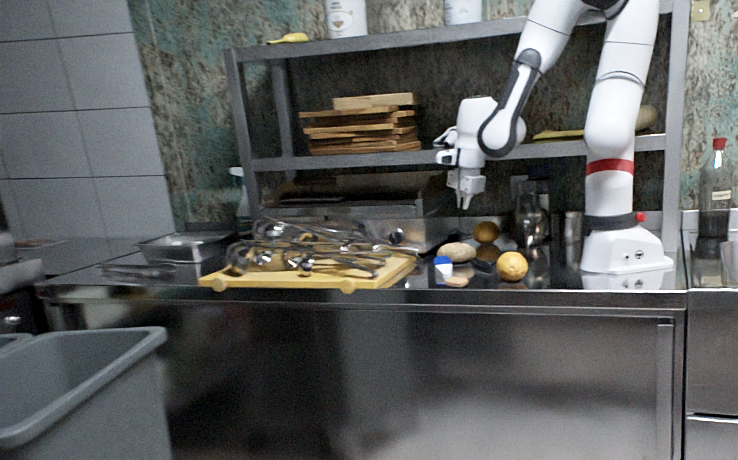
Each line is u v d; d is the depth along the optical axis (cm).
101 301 204.6
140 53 255.4
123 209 278.9
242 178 244.7
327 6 206.3
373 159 205.8
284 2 233.2
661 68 204.6
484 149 171.4
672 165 181.1
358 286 174.9
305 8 231.6
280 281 181.6
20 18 266.2
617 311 158.4
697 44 200.3
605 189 166.7
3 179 292.4
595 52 208.6
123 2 251.4
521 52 164.4
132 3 250.4
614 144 156.7
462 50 220.0
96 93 266.2
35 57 269.4
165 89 256.7
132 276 208.7
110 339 150.1
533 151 190.8
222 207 264.7
